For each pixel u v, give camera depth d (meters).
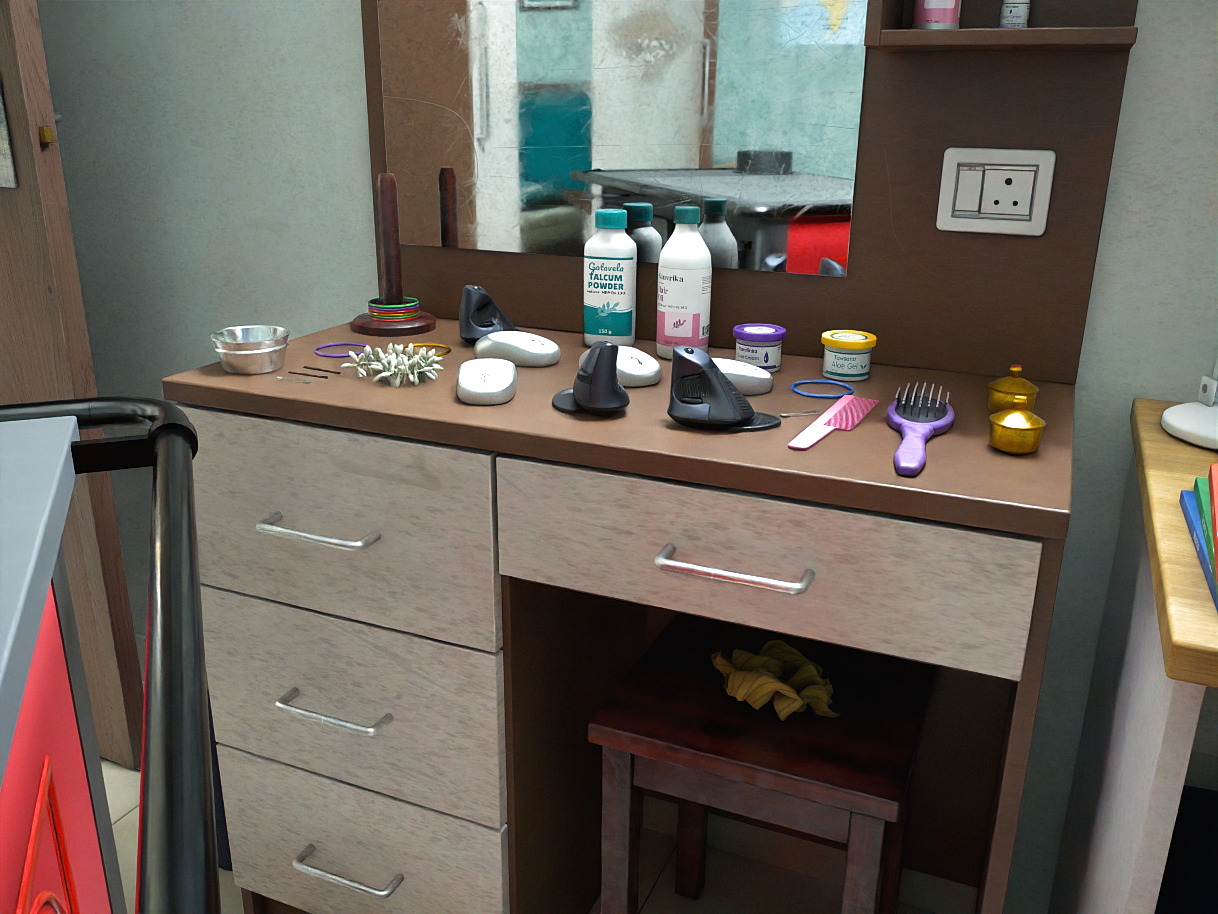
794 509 0.890
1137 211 1.096
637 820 1.141
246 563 1.175
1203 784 1.247
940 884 1.419
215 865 0.288
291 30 1.437
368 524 1.085
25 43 1.352
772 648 1.184
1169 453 0.964
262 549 1.158
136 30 1.542
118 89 1.589
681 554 0.947
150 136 1.591
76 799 0.594
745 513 0.909
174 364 1.713
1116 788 0.872
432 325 1.381
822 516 0.882
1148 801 0.698
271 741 1.248
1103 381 1.159
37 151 1.389
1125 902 0.730
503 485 1.003
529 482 0.990
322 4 1.406
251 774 1.281
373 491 1.069
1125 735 0.866
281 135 1.496
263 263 1.577
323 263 1.533
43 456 0.590
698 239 1.207
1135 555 0.992
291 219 1.532
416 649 1.111
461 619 1.074
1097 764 1.046
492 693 1.087
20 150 1.394
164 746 0.329
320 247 1.527
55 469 0.570
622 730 1.073
